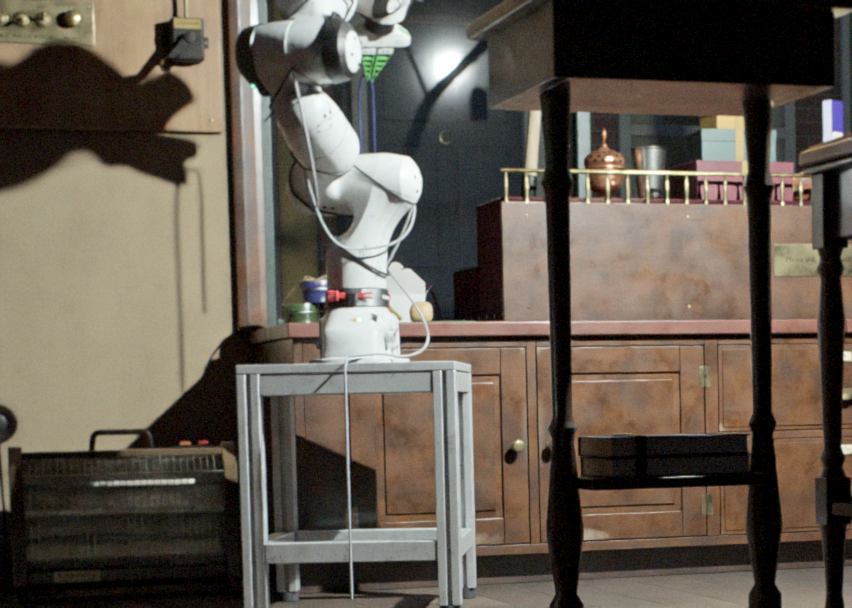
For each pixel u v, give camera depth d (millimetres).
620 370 4416
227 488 4263
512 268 4330
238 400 3708
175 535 4318
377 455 4257
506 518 4352
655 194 4497
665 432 4461
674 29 2733
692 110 3014
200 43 4447
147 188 4491
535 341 4349
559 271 2842
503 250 4321
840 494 3252
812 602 3871
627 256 4413
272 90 3608
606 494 4425
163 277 4515
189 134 4514
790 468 4560
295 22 3575
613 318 4411
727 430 4507
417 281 4474
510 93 2863
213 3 4494
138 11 4443
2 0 4345
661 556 4522
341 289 3830
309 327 4169
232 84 4517
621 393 4422
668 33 2730
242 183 4536
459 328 4273
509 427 4341
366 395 4235
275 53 3558
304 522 4209
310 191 3725
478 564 4385
